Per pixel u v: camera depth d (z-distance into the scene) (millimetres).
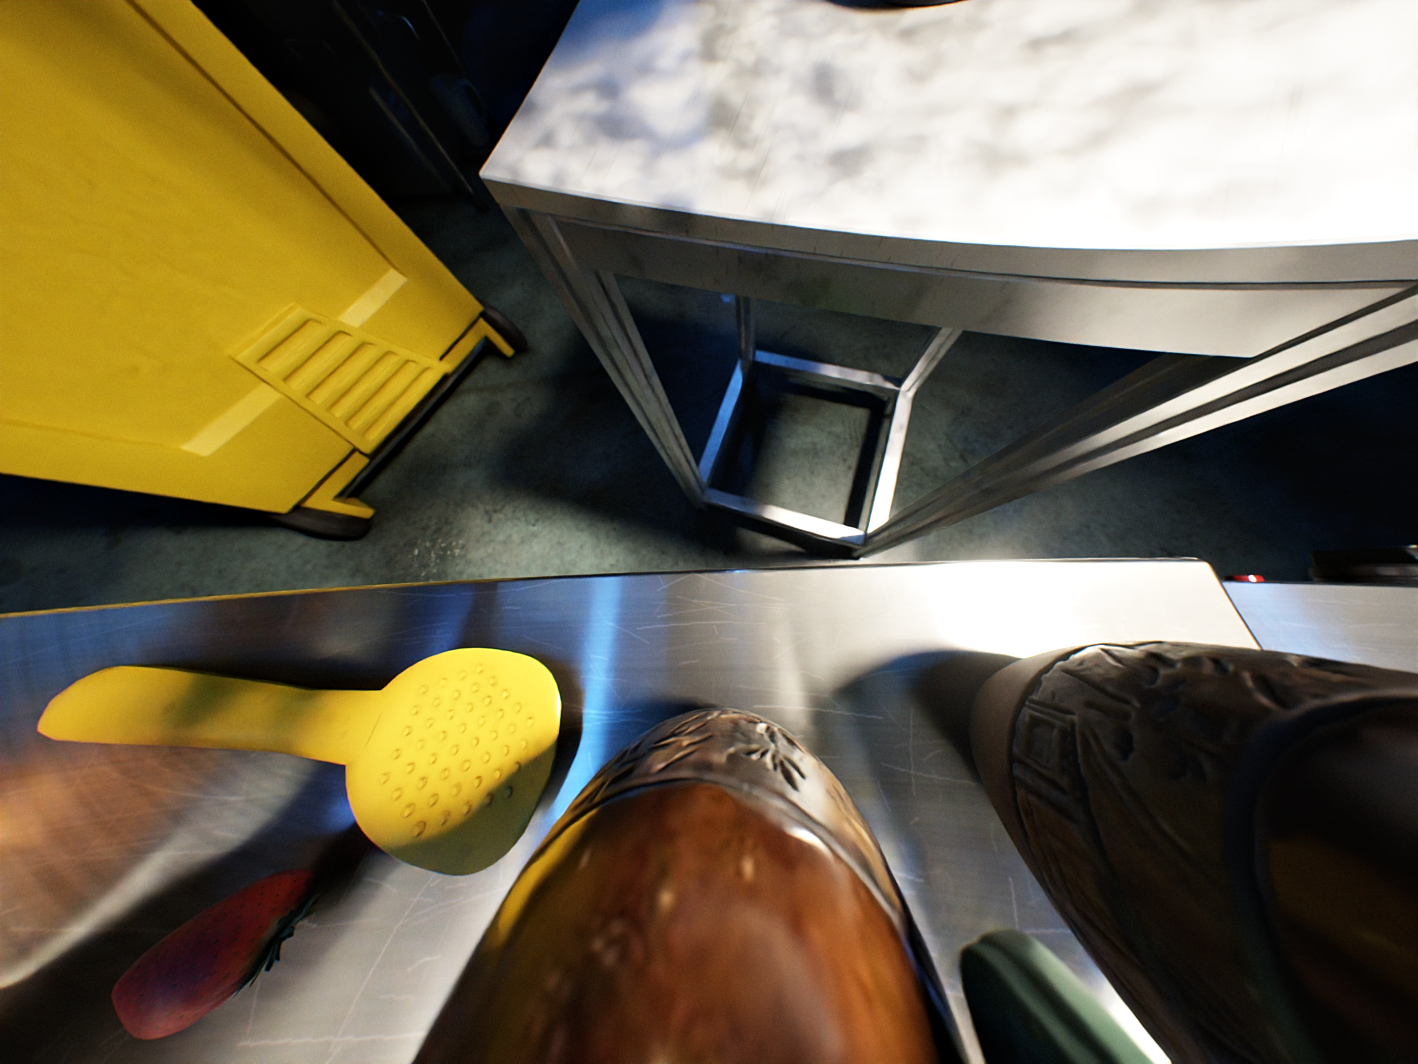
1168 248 159
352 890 137
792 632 145
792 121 212
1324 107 168
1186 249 159
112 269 634
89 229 613
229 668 167
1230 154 168
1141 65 189
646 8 259
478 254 1438
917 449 994
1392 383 930
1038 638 136
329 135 1370
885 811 125
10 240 586
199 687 156
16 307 604
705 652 147
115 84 594
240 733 147
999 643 137
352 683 159
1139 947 67
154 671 162
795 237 195
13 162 572
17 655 178
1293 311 174
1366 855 52
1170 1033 67
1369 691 63
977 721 116
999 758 98
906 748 130
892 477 835
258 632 170
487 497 1093
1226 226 158
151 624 177
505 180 224
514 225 253
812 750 132
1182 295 175
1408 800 52
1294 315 175
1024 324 204
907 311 217
